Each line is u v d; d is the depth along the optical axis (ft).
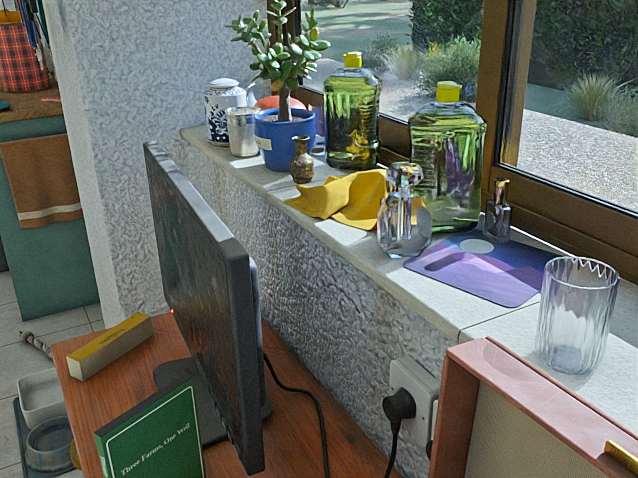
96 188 4.985
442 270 2.644
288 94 3.769
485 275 2.594
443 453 2.039
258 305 2.666
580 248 2.701
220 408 2.952
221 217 4.766
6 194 7.407
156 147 3.544
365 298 2.993
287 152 3.778
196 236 2.673
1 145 7.019
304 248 3.508
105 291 6.019
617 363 2.036
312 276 3.487
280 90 3.754
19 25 7.830
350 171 3.873
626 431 1.562
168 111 4.876
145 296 5.350
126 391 3.550
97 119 4.644
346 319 3.225
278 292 4.023
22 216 7.409
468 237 2.937
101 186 4.836
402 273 2.640
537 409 1.626
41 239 7.788
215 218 2.571
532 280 2.545
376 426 3.185
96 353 3.682
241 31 3.440
